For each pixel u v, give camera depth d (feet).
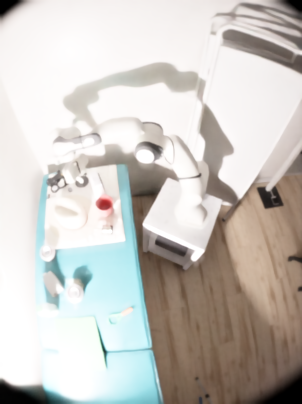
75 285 3.247
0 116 2.902
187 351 4.515
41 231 3.938
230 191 5.265
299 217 6.797
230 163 4.405
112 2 2.109
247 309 5.133
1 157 3.042
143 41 2.846
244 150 3.995
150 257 5.940
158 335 4.765
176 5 2.276
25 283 3.338
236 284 5.555
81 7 2.067
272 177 7.343
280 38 2.141
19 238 3.499
